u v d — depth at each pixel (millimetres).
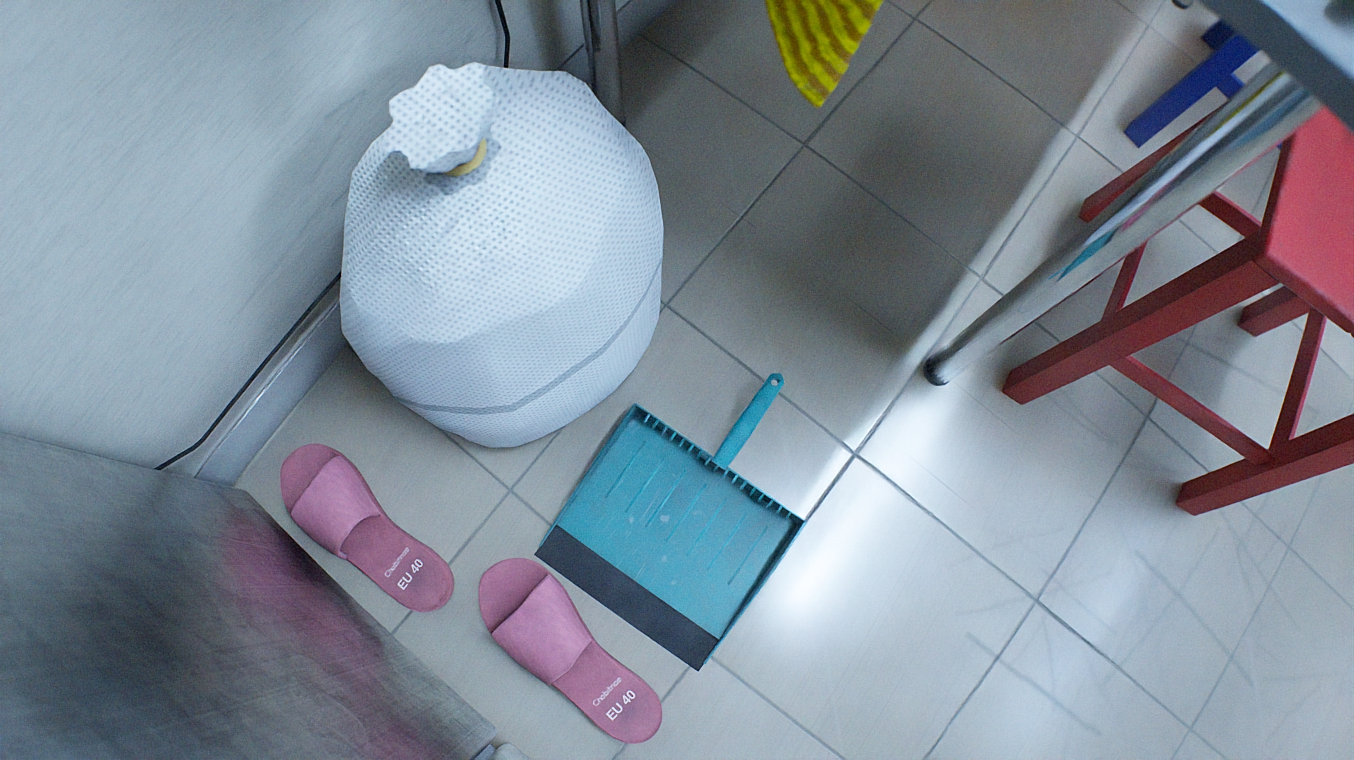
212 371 791
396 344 656
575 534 955
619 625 937
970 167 1066
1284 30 280
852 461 980
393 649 849
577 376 791
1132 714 911
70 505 523
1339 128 569
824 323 1016
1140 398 998
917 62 1103
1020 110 1089
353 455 977
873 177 1061
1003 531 962
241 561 719
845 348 1009
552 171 615
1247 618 935
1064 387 1001
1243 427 991
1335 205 552
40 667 350
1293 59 287
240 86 578
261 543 809
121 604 473
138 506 626
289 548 871
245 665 547
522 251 607
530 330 663
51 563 439
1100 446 985
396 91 757
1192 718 908
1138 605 941
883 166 1065
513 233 602
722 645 933
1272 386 1004
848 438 985
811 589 947
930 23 1118
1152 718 909
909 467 979
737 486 969
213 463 895
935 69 1101
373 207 631
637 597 939
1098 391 1000
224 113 583
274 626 652
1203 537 959
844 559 954
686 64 1098
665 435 982
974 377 1003
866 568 952
